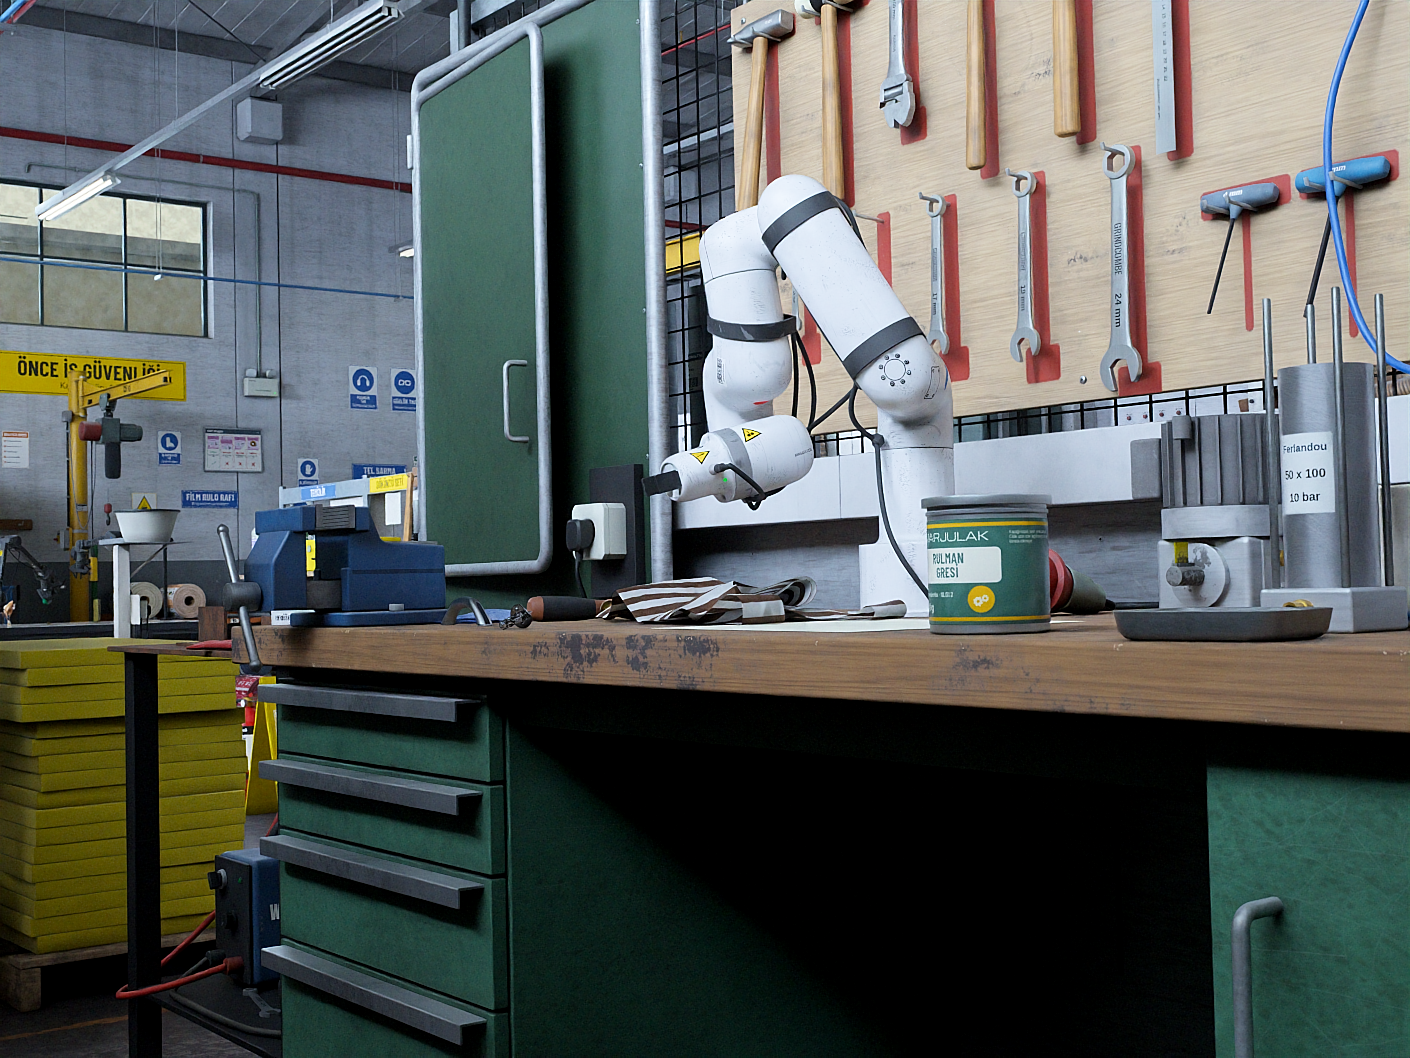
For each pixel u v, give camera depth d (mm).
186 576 14397
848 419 2296
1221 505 1502
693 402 3043
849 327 1676
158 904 2675
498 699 1662
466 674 1607
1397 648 865
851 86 2294
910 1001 1980
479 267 2846
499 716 1662
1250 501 1497
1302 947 951
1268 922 968
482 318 2836
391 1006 1745
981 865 2156
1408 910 901
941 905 2018
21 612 13558
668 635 1356
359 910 1869
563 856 1696
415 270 3061
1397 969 906
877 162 2254
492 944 1647
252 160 14919
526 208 2694
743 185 2372
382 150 15704
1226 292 1826
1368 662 877
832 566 2380
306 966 1906
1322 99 1736
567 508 2724
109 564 14003
